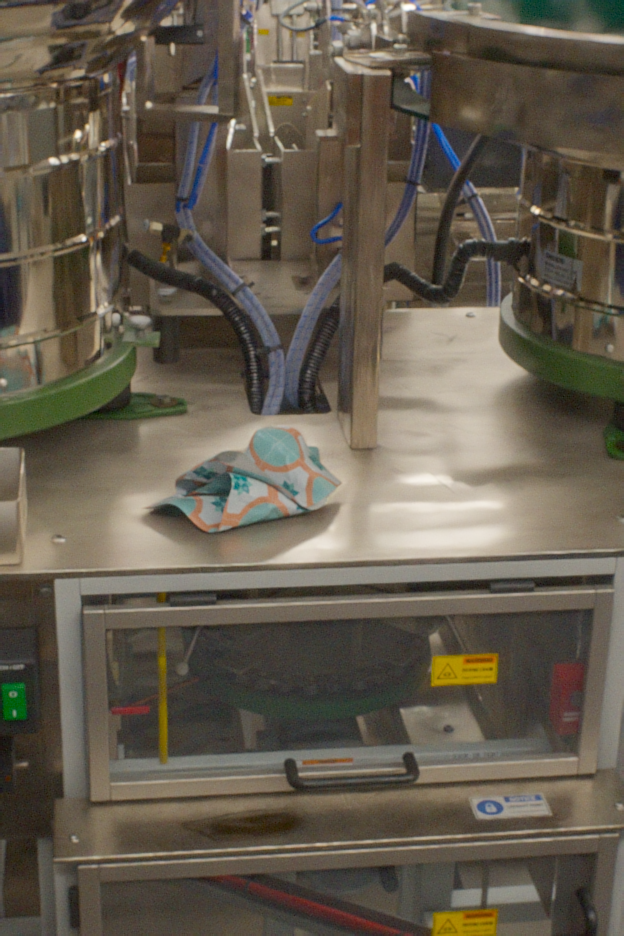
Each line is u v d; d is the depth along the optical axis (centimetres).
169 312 185.9
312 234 190.5
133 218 202.6
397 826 143.9
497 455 164.6
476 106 148.7
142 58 154.4
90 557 140.6
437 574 142.9
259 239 205.8
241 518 145.9
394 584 161.3
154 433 168.3
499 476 159.5
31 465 159.6
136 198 201.7
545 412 176.5
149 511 149.9
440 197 292.1
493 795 148.7
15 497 149.7
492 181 294.6
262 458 150.8
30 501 151.5
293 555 141.9
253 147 208.7
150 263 190.7
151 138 218.3
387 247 208.3
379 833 142.9
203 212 191.6
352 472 159.6
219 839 141.5
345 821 144.5
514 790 149.5
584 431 171.4
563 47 144.8
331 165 190.8
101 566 139.0
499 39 149.3
